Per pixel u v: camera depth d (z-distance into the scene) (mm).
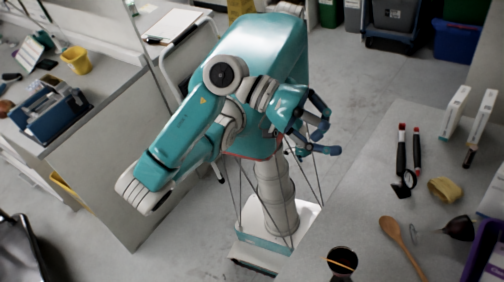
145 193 716
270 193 1569
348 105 2635
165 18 2040
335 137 2470
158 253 2178
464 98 1059
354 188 1109
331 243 1013
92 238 2345
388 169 1128
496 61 1121
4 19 2465
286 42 1085
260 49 1075
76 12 1877
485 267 870
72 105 1560
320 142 2469
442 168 1092
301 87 599
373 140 1210
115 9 1635
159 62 1817
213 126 944
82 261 2250
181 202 2384
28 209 2621
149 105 1889
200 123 637
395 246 972
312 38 3245
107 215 1935
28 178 2830
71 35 2010
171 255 2151
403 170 1050
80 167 1696
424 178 1083
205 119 633
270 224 1772
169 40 1876
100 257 2242
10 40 2278
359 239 1004
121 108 1758
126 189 727
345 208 1073
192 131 644
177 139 654
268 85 600
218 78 601
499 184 869
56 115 1533
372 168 1142
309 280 960
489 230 904
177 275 2063
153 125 1961
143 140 1944
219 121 967
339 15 3214
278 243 1802
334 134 2488
